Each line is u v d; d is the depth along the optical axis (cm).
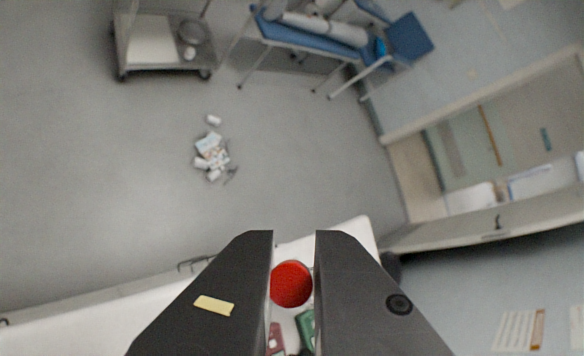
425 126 201.1
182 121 151.5
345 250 8.9
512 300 75.6
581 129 117.7
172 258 132.2
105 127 131.0
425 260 183.7
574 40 62.3
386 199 225.3
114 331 36.5
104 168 126.7
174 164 143.7
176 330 6.9
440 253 183.4
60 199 114.3
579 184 82.7
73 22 133.2
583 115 111.7
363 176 215.6
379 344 5.5
